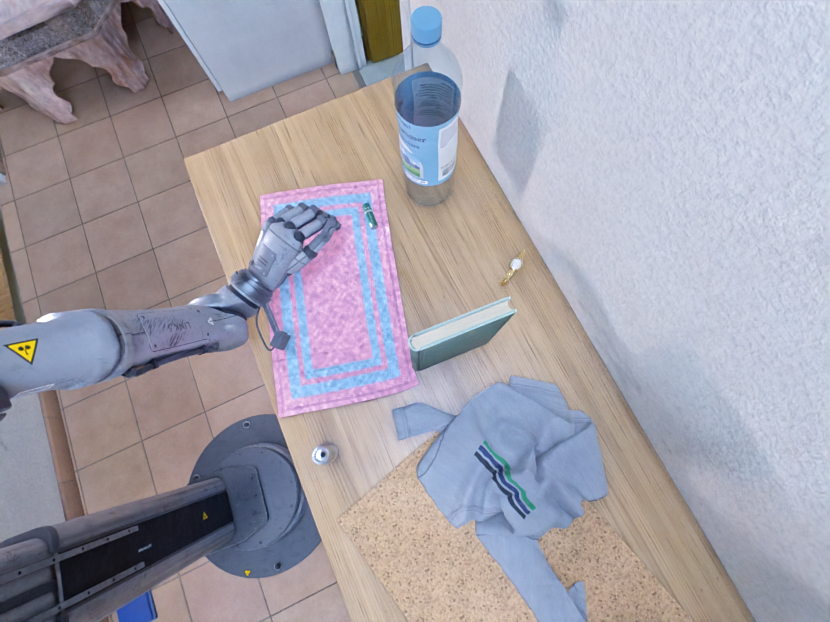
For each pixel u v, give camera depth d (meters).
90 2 1.571
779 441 0.380
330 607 1.353
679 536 0.584
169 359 0.444
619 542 0.581
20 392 0.299
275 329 0.586
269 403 1.525
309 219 0.585
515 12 0.474
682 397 0.494
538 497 0.575
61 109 1.793
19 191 1.774
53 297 1.647
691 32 0.292
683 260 0.395
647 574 0.571
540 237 0.671
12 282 1.664
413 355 0.488
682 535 0.584
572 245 0.584
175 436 1.501
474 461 0.592
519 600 0.565
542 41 0.451
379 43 1.823
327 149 0.758
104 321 0.351
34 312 1.632
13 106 1.889
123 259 1.684
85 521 0.797
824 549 0.386
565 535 0.585
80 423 1.519
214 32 1.576
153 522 0.957
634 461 0.611
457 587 0.571
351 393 0.639
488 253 0.700
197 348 0.506
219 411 1.521
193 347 0.492
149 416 1.521
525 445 0.589
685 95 0.318
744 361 0.378
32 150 1.827
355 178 0.741
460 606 0.565
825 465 0.344
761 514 0.450
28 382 0.299
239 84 1.814
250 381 1.548
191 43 1.576
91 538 0.788
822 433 0.334
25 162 1.811
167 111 1.868
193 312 0.500
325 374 0.648
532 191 0.627
